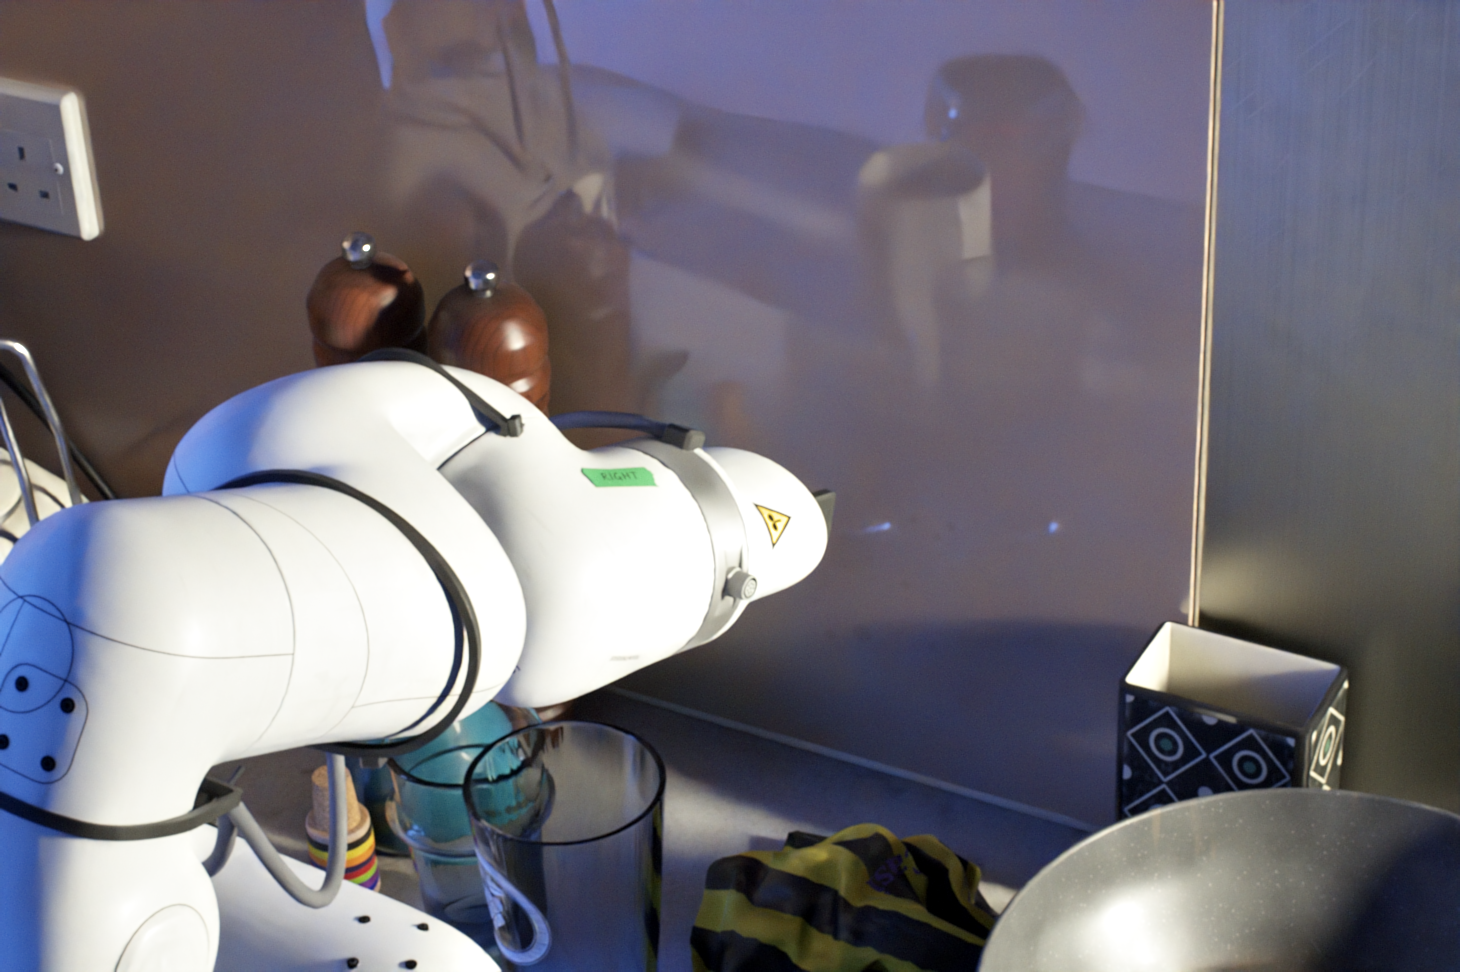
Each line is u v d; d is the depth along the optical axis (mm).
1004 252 1395
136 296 1686
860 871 1430
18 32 1628
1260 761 1392
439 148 1527
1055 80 1337
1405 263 1301
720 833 1557
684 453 1099
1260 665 1433
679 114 1445
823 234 1439
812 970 1421
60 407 1764
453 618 950
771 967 1435
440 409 1042
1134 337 1384
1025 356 1419
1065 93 1338
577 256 1519
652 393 1540
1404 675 1409
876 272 1436
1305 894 1377
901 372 1458
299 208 1593
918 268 1423
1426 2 1236
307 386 992
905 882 1444
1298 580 1411
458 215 1543
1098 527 1448
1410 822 1360
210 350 1679
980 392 1442
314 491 938
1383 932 1367
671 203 1474
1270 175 1312
